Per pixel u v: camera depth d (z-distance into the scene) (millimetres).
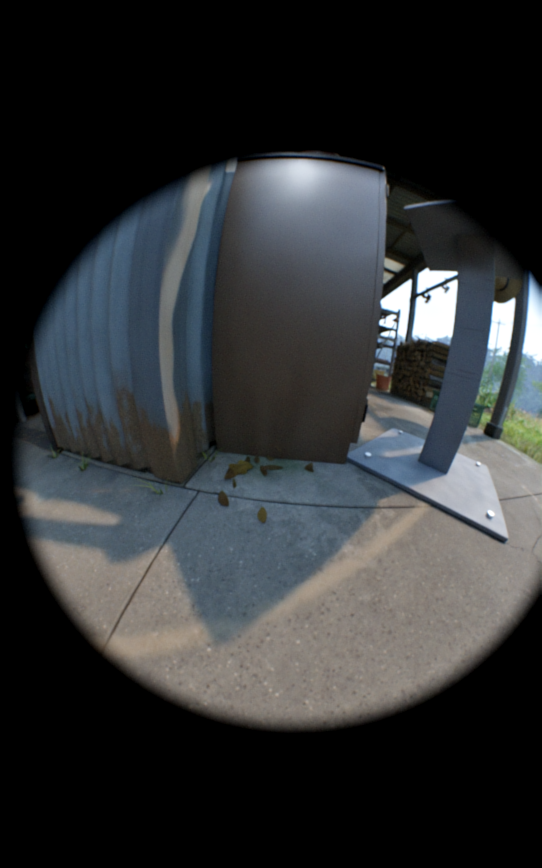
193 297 264
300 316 320
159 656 79
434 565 195
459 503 303
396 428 815
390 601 158
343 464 460
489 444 799
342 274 277
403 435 687
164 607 125
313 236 241
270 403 400
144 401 241
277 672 92
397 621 134
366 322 318
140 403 243
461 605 130
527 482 399
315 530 264
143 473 328
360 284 283
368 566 206
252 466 402
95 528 176
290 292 299
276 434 431
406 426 874
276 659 103
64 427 273
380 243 237
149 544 190
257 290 297
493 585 138
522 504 292
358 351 345
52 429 280
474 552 200
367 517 294
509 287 565
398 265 2080
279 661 102
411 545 234
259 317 322
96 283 149
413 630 120
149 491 284
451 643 93
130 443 284
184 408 302
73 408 261
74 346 201
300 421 415
